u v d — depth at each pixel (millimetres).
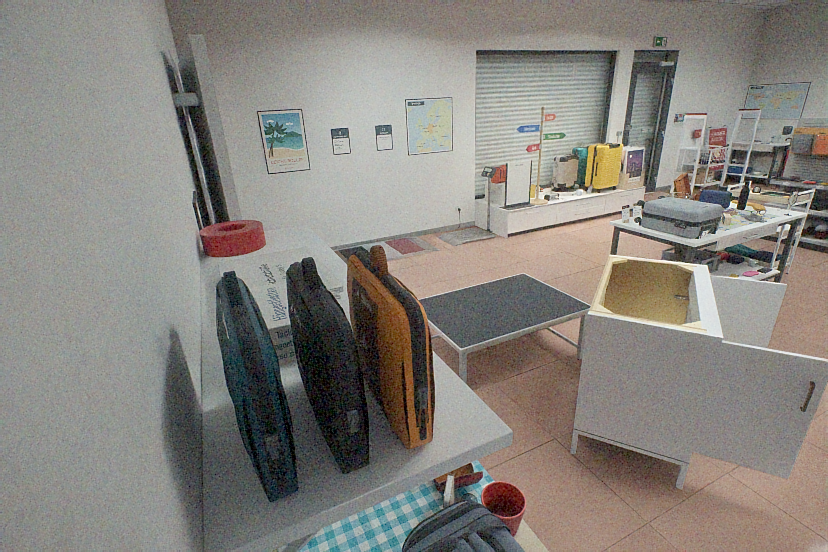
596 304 2089
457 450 420
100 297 230
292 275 448
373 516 1108
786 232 4144
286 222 5418
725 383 1850
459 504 926
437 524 885
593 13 6384
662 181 8351
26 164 176
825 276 4310
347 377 345
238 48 4579
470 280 4665
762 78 8291
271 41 4691
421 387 378
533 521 1973
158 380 319
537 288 3313
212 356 606
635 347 1948
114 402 215
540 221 6173
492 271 4879
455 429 447
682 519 1946
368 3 4991
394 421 426
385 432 448
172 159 889
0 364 126
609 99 7156
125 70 513
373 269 442
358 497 376
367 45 5140
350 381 350
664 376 1931
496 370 3089
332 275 813
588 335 2040
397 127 5642
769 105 8276
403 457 415
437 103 5771
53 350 162
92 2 402
